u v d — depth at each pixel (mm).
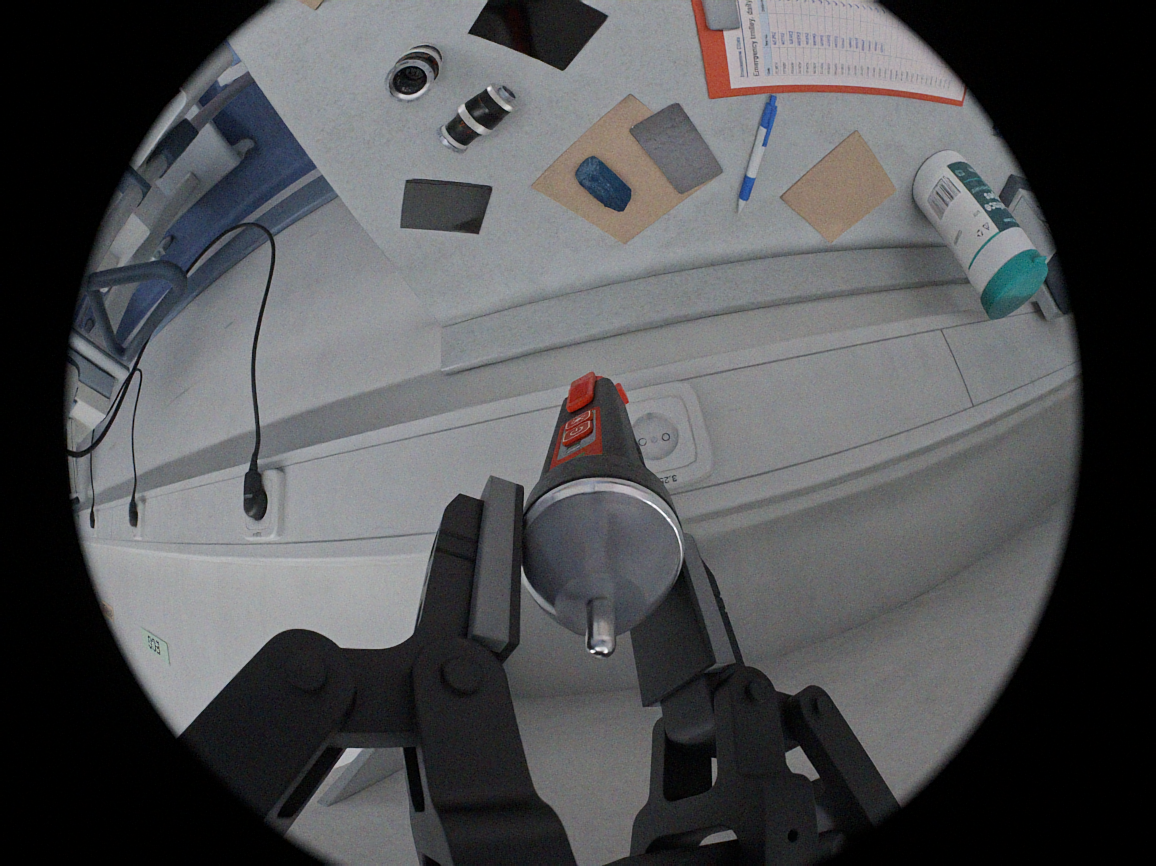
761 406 318
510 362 455
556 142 273
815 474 288
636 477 73
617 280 443
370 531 346
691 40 189
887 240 384
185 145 261
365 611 379
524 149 275
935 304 372
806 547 323
